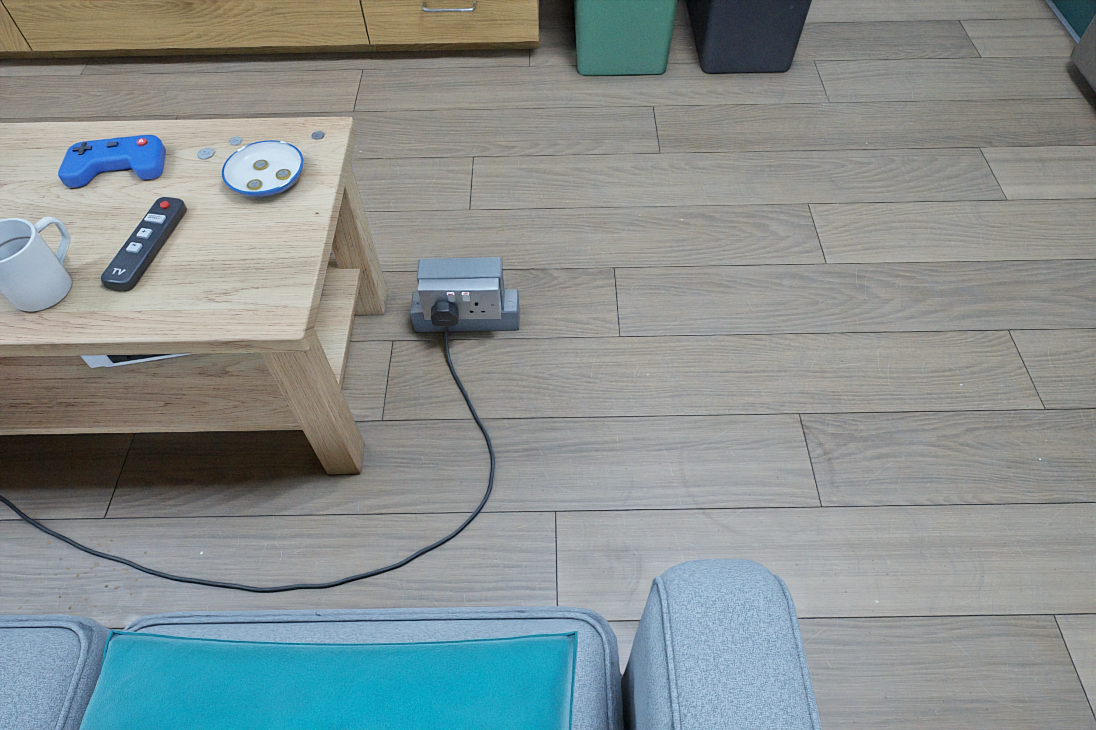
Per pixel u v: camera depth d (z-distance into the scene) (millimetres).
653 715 568
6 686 714
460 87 1967
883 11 2151
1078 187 1711
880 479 1292
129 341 960
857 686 1098
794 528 1242
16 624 763
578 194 1721
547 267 1591
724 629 564
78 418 1222
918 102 1903
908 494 1275
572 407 1386
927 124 1851
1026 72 1970
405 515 1265
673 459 1320
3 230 965
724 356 1449
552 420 1370
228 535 1249
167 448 1347
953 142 1810
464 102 1929
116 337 964
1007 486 1281
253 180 1123
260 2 1885
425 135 1854
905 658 1120
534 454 1330
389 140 1844
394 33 1957
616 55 1935
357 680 596
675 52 2047
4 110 1937
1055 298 1521
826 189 1719
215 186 1130
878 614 1158
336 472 1304
